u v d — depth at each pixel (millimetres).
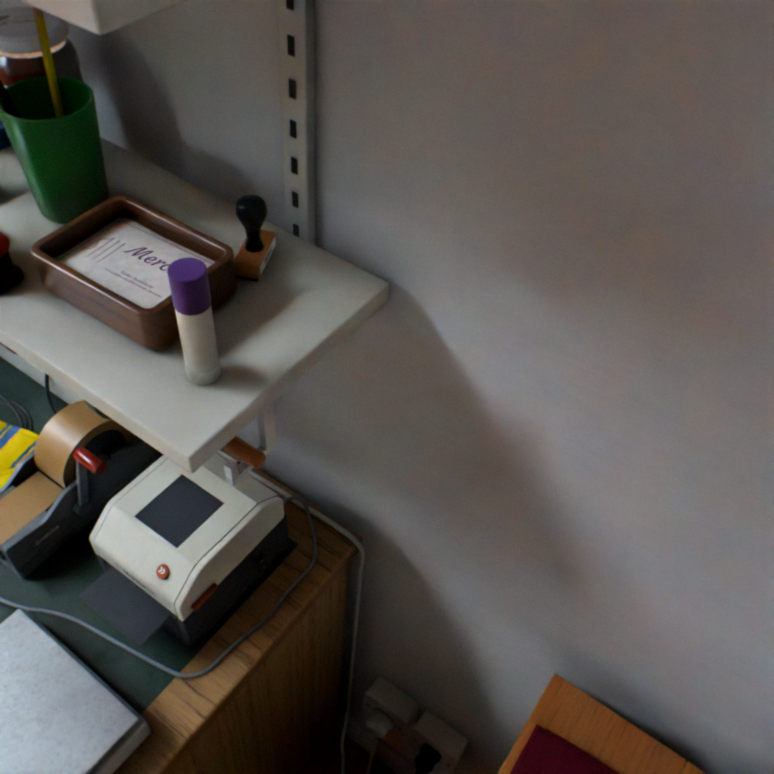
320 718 1241
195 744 803
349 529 916
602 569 709
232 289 592
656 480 600
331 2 512
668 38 402
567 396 602
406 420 751
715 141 419
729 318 479
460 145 519
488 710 1049
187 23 602
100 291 536
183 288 469
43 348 550
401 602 1006
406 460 794
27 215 652
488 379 644
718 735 760
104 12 290
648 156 447
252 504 780
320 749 1417
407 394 724
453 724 1155
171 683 780
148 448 922
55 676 737
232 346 564
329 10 516
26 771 680
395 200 585
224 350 561
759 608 618
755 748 737
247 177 671
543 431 643
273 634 822
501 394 646
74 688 731
